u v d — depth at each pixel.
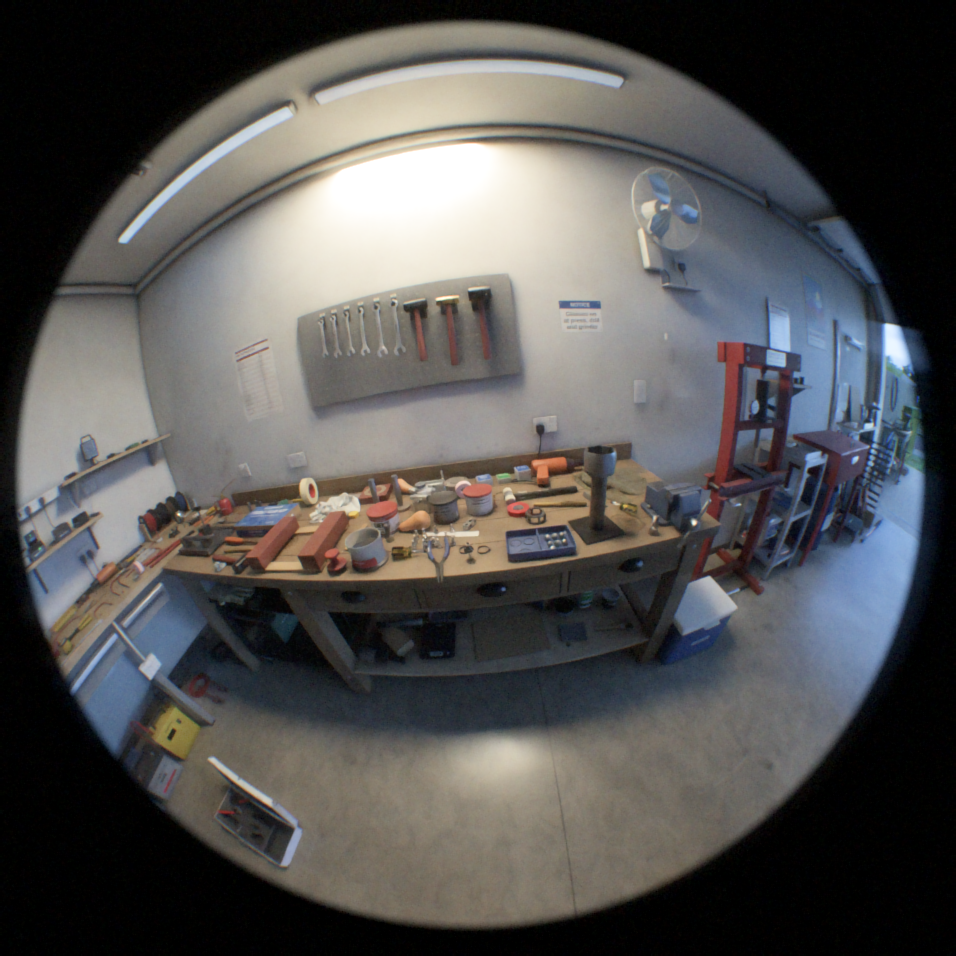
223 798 0.403
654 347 1.143
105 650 0.369
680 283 1.001
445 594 0.856
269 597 1.075
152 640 0.903
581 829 0.448
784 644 0.780
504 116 0.606
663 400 1.243
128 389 0.957
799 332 0.986
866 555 0.787
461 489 1.225
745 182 0.568
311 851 0.328
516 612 1.350
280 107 0.285
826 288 0.768
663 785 0.505
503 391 1.243
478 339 1.138
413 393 1.243
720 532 1.581
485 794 0.663
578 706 0.985
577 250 0.984
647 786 0.530
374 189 0.851
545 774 0.712
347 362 1.162
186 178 0.349
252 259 0.931
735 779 0.359
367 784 0.695
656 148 0.635
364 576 0.778
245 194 0.709
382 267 1.018
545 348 1.168
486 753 0.844
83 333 0.488
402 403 1.260
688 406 1.250
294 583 0.781
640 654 1.084
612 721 0.866
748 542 1.303
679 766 0.551
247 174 0.578
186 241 0.756
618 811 0.474
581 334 1.139
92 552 0.632
